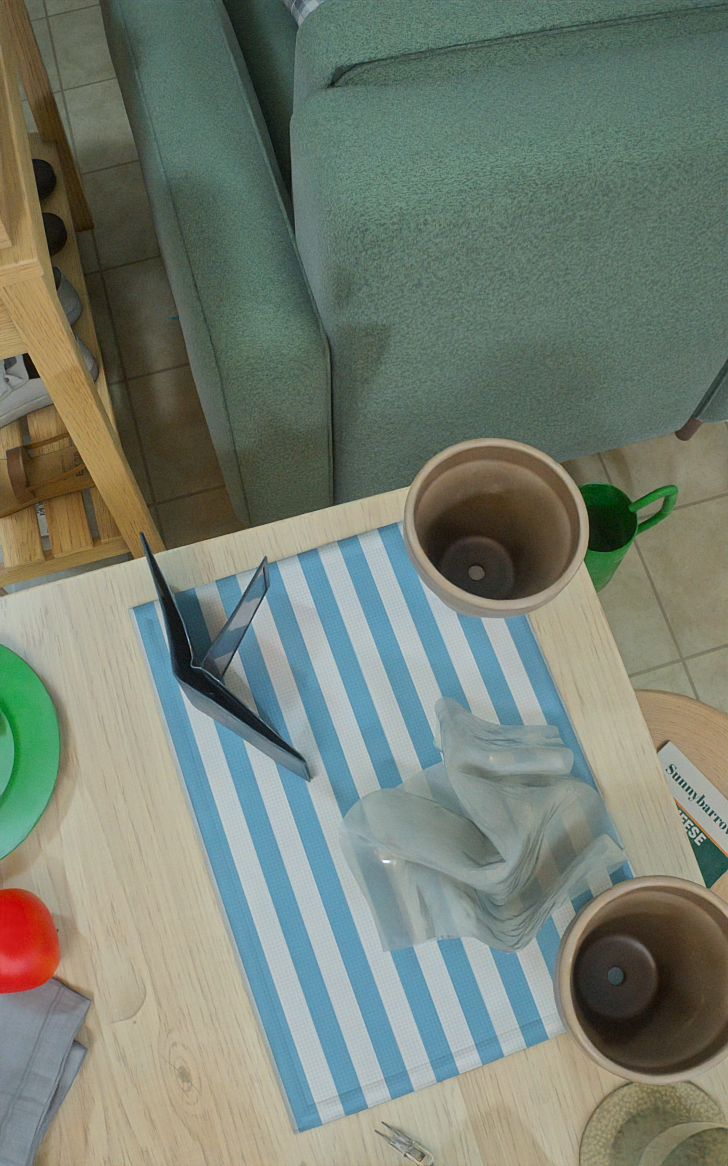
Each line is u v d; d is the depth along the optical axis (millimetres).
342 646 689
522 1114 591
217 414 1050
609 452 1575
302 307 955
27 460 1287
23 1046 584
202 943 623
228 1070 597
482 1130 588
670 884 543
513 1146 584
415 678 682
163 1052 600
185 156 1012
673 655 1465
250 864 639
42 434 1318
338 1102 590
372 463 1216
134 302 1654
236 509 1294
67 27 1882
